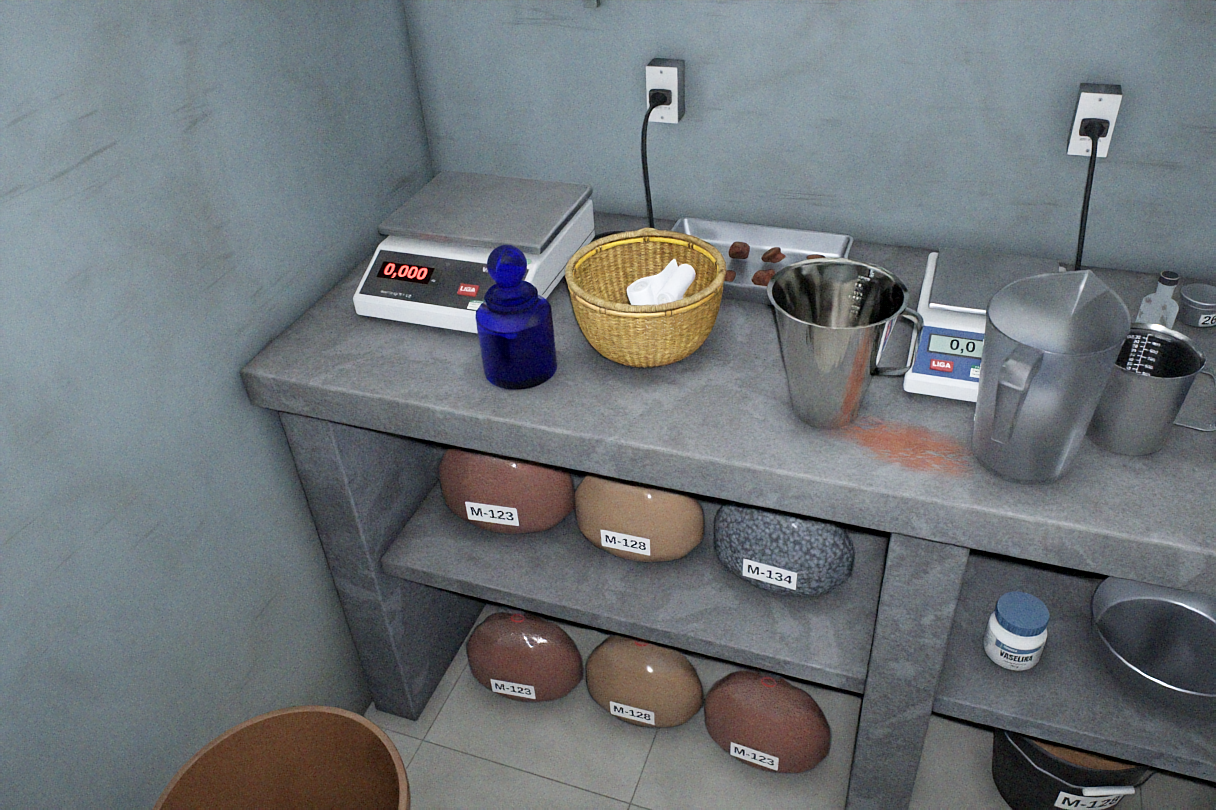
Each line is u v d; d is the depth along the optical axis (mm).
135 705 1404
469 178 1737
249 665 1643
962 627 1568
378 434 1689
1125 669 1439
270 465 1607
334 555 1759
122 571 1338
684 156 1738
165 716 1467
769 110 1636
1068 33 1415
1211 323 1432
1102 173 1512
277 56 1461
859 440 1274
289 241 1559
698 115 1684
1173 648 1510
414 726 2013
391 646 1876
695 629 1594
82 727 1316
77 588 1268
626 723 1990
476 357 1481
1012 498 1172
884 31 1500
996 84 1489
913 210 1651
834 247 1659
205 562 1495
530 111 1792
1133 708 1432
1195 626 1541
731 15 1565
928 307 1391
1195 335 1423
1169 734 1394
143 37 1224
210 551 1502
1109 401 1193
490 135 1851
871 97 1565
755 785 1865
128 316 1274
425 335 1540
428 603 1981
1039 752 1623
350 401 1441
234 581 1569
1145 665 1488
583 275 1480
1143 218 1530
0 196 1076
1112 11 1380
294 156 1536
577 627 2199
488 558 1750
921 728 1483
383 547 1770
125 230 1247
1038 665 1501
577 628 2196
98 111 1179
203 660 1529
